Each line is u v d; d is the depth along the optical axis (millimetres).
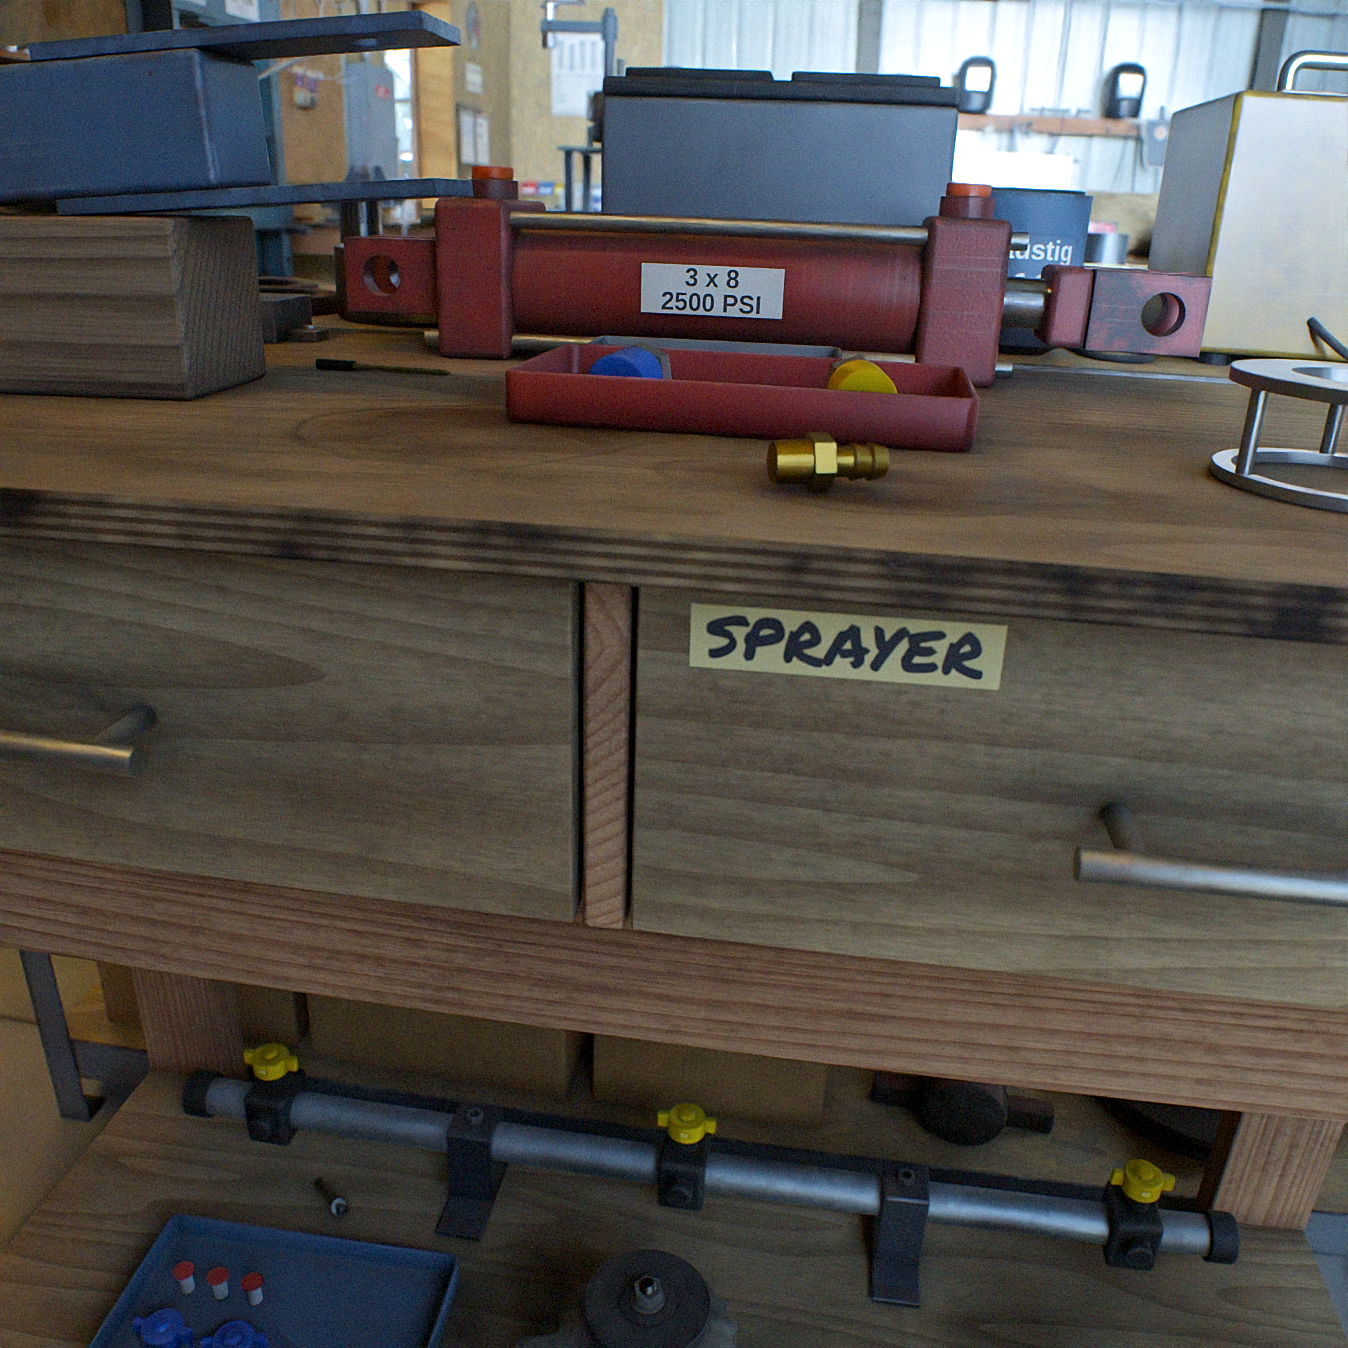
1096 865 371
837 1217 1013
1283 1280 956
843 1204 952
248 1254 948
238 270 604
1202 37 6771
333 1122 1010
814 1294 938
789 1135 1157
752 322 718
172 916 552
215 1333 859
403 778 451
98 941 566
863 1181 957
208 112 529
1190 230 899
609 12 2753
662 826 441
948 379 608
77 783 477
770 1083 1150
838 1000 510
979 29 6948
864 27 6954
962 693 402
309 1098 1022
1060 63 6964
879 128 805
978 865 426
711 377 629
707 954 511
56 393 576
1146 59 6864
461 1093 1195
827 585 367
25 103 534
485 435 510
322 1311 901
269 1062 1001
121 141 536
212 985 1095
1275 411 672
